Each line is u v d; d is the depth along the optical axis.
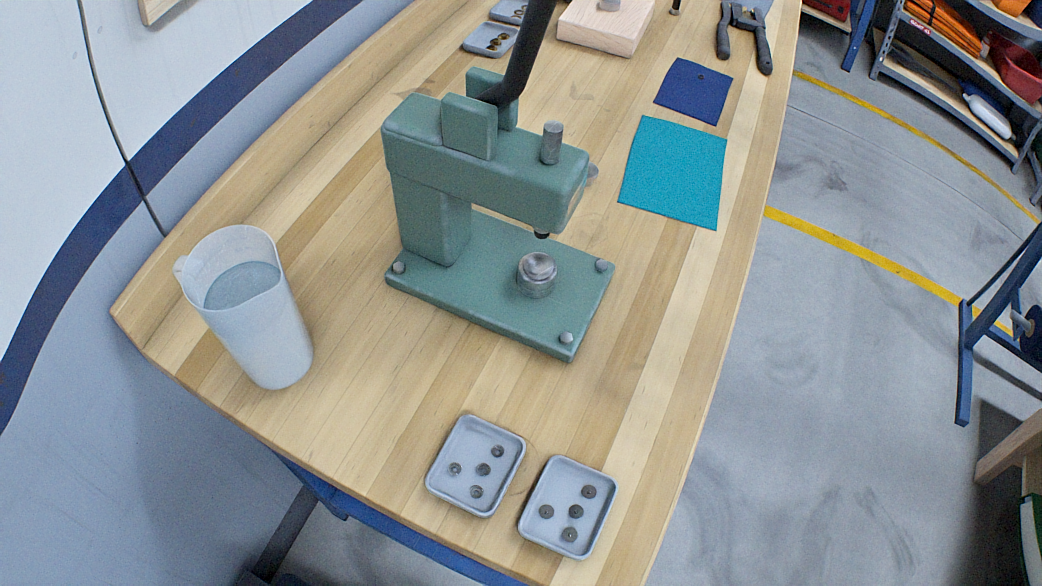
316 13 0.755
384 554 1.346
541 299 0.683
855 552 1.350
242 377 0.631
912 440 1.543
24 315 0.429
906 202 2.142
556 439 0.611
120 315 0.583
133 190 0.573
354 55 0.852
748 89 0.981
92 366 0.579
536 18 0.419
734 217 0.801
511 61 0.462
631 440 0.613
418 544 1.202
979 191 2.262
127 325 0.600
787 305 1.817
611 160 0.851
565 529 0.550
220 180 0.695
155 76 0.535
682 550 1.378
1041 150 2.388
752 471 1.501
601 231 0.774
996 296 1.522
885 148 2.335
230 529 1.026
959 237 2.058
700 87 0.969
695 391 0.648
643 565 0.537
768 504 1.446
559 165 0.534
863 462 1.509
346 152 0.841
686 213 0.797
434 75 0.953
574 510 0.561
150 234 0.626
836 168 2.217
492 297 0.682
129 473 0.691
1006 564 1.227
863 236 2.011
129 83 0.500
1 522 0.416
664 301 0.716
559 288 0.693
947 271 1.943
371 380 0.640
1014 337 1.316
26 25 0.311
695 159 0.862
